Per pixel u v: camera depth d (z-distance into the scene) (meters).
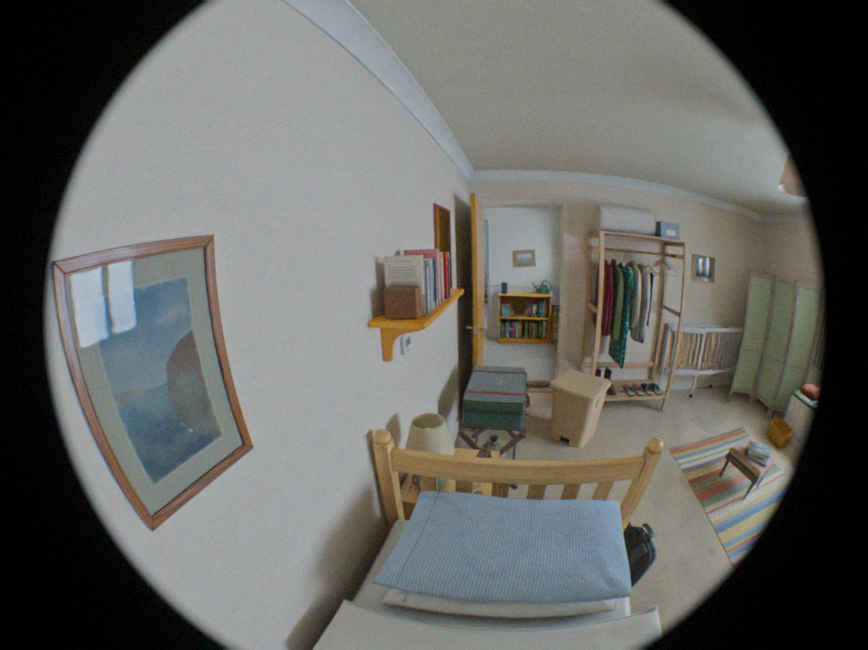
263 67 0.387
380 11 0.526
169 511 0.238
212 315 0.395
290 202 0.588
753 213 1.984
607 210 2.376
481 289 2.824
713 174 1.493
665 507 1.315
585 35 0.558
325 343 0.758
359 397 0.938
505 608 0.509
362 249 0.937
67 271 0.125
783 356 1.455
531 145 1.962
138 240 0.249
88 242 0.159
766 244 1.977
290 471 0.586
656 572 0.837
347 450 0.850
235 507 0.400
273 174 0.519
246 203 0.463
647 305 2.354
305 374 0.674
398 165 1.179
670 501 1.346
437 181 1.808
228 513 0.378
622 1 0.314
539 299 5.072
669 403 2.616
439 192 1.863
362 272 0.945
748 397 2.134
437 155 1.790
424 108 1.319
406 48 0.774
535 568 0.514
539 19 0.534
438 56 0.843
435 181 1.761
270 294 0.556
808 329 1.139
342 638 0.398
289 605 0.432
